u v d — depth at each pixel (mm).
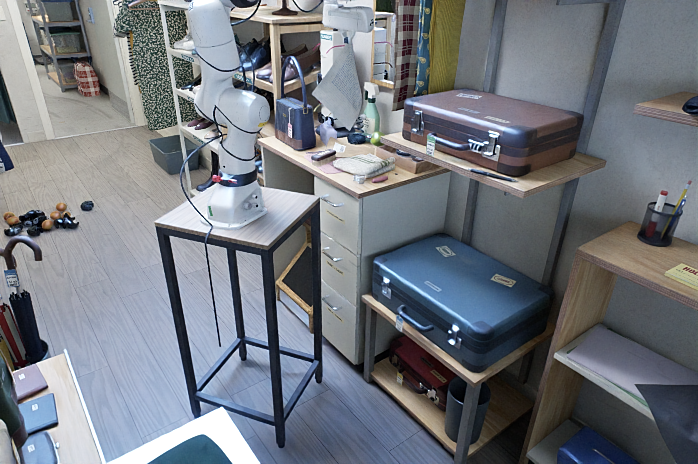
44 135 4989
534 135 1283
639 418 1640
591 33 1422
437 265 1799
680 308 1436
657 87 1324
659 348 1519
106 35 5347
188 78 3828
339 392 2070
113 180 4096
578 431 1685
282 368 2191
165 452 691
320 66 2429
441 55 1704
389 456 1801
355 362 2114
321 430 1899
